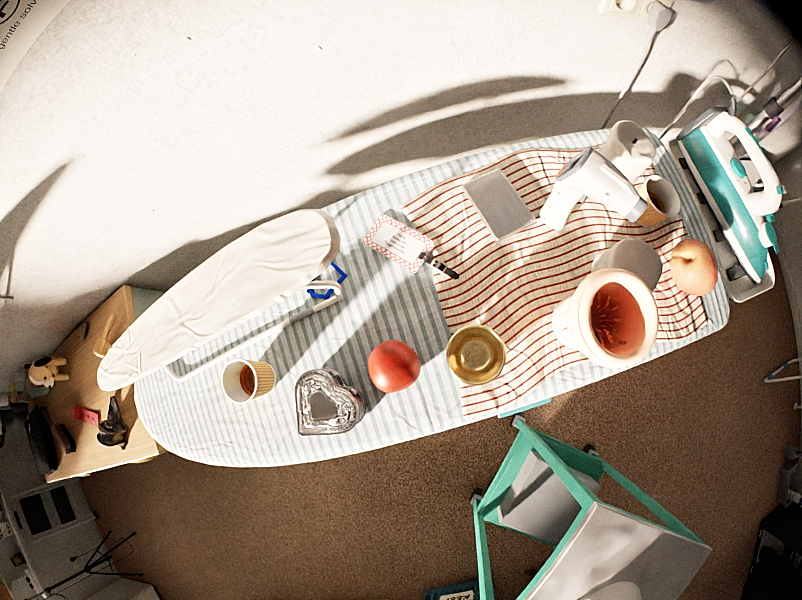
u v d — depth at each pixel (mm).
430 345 425
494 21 255
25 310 486
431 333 424
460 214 406
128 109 243
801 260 597
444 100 431
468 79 382
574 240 372
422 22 257
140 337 411
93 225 409
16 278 377
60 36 81
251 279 361
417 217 418
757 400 901
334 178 601
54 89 139
